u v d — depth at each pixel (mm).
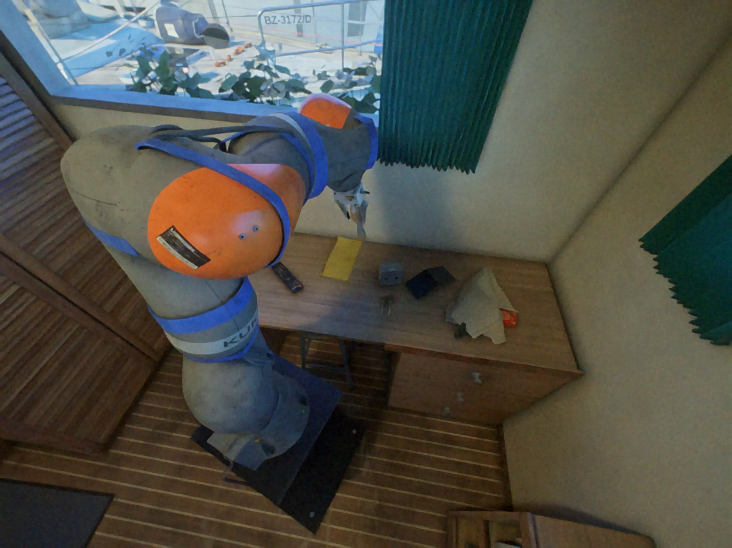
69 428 1211
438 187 1024
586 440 886
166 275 354
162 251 268
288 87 995
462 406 1333
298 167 378
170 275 356
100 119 1027
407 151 913
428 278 1110
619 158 860
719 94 641
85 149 260
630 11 631
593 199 971
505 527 932
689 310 638
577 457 914
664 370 675
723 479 542
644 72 704
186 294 371
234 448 714
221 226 260
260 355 600
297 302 1069
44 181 1016
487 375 1030
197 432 868
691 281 602
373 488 1345
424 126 824
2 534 1228
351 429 1484
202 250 266
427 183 1018
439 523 1273
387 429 1499
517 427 1308
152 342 1575
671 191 719
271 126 364
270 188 301
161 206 248
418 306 1069
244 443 724
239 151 375
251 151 344
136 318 1458
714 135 639
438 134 859
